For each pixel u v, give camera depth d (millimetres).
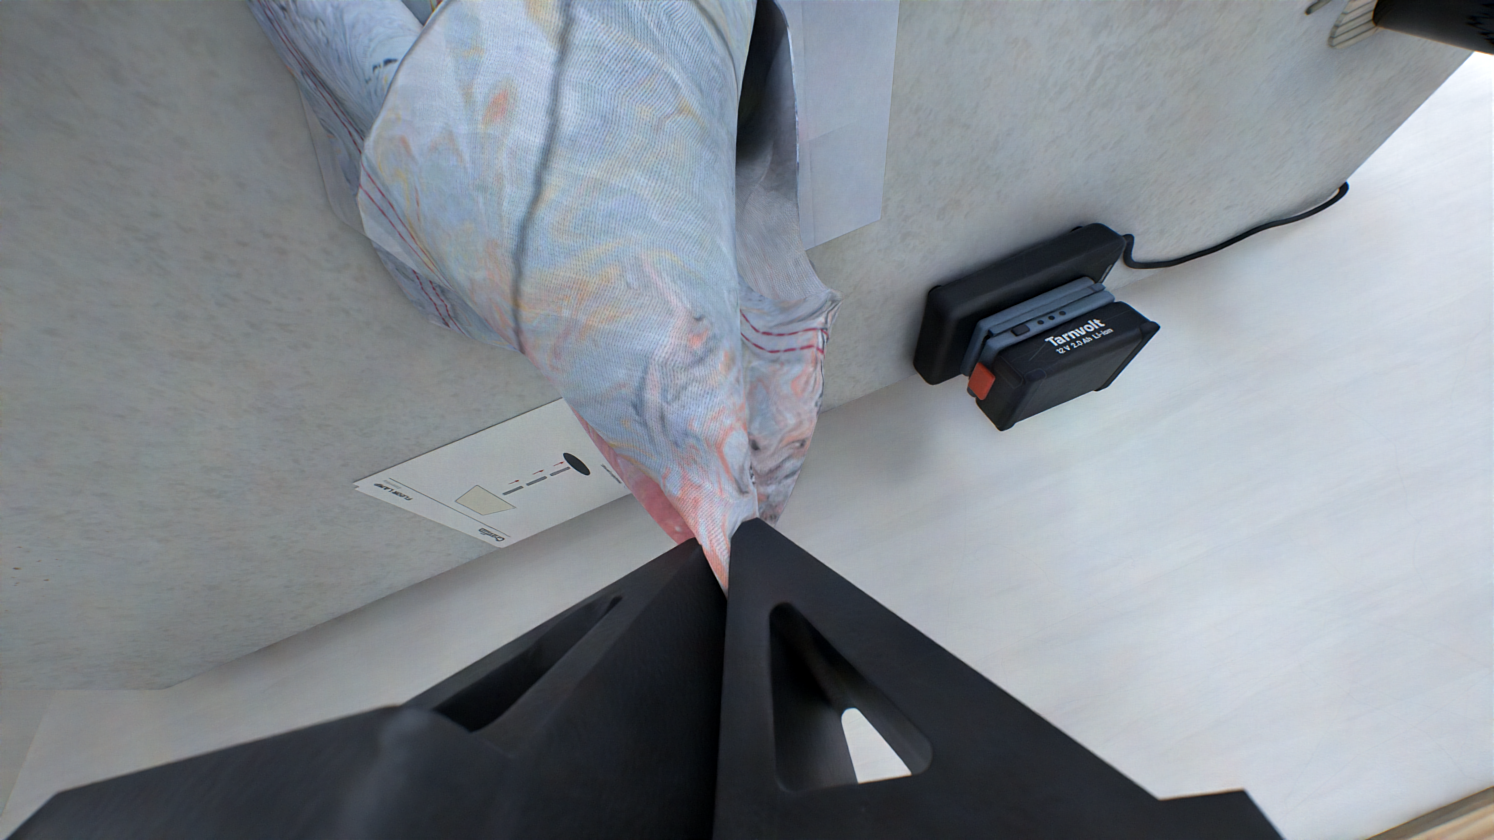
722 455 60
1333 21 259
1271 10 239
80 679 364
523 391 277
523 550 457
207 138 146
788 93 130
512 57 55
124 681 388
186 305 181
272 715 426
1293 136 329
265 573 335
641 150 56
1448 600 295
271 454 252
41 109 130
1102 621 328
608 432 65
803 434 84
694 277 58
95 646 337
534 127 56
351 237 182
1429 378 362
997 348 303
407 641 434
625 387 59
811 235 256
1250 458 360
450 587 453
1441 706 272
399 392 248
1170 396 398
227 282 180
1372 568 311
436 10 61
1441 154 462
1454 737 265
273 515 290
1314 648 297
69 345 179
